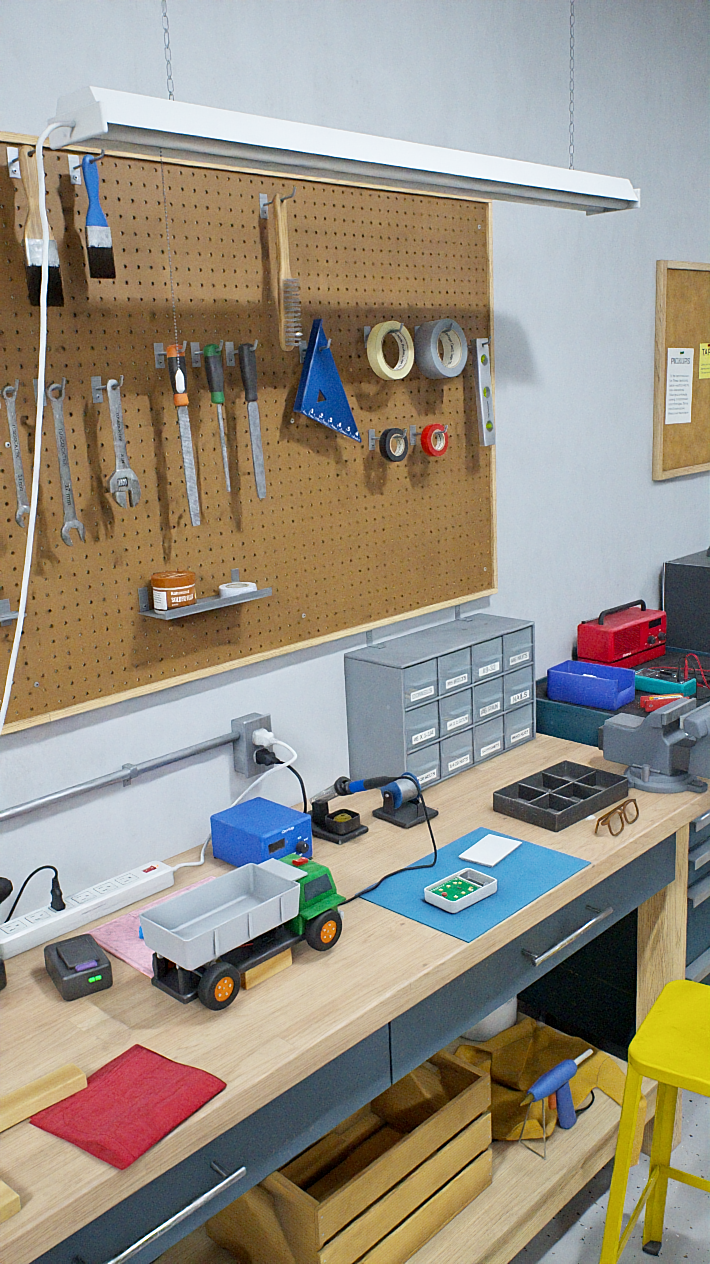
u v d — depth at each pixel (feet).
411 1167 6.203
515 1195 6.750
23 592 4.485
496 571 8.380
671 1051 5.817
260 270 6.368
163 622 6.196
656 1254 7.128
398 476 7.467
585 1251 7.199
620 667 9.261
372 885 6.048
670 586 10.282
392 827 6.823
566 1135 7.249
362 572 7.333
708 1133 8.231
